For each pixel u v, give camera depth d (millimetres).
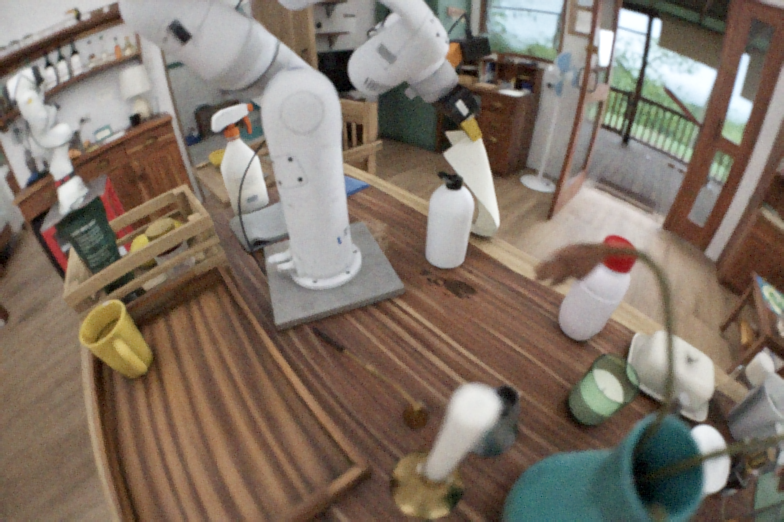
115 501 198
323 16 2175
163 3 177
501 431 308
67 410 916
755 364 203
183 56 234
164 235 428
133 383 345
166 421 311
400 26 292
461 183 447
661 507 100
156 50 1453
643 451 136
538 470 200
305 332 435
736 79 928
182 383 355
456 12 2117
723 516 155
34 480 592
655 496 114
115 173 1417
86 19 846
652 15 2398
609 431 298
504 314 453
